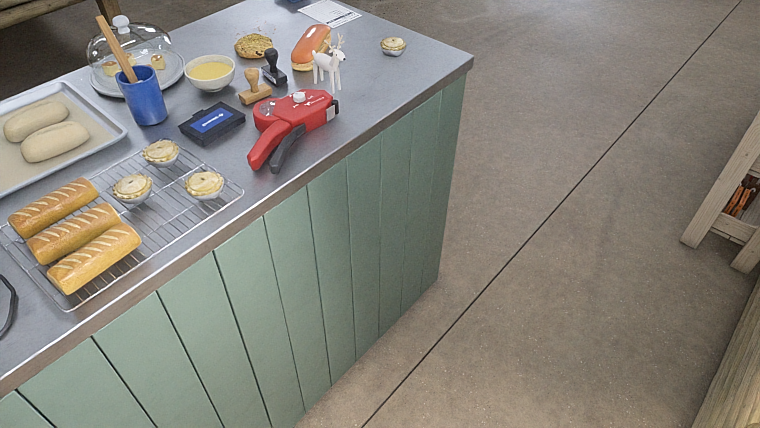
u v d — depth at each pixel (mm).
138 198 889
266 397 1313
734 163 1755
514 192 2237
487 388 1624
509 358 1695
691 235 2002
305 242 1113
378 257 1429
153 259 839
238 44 1282
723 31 3267
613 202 2200
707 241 2054
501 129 2545
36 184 957
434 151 1381
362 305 1501
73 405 823
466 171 2328
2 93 2719
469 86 2807
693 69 2949
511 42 3145
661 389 1627
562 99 2729
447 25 3289
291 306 1196
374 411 1570
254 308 1081
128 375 887
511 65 2961
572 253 2005
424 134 1292
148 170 962
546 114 2635
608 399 1603
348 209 1188
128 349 857
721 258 1994
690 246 2030
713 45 3143
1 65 2910
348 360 1621
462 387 1625
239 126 1085
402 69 1246
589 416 1565
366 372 1657
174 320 911
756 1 3573
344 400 1593
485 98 2729
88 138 1035
